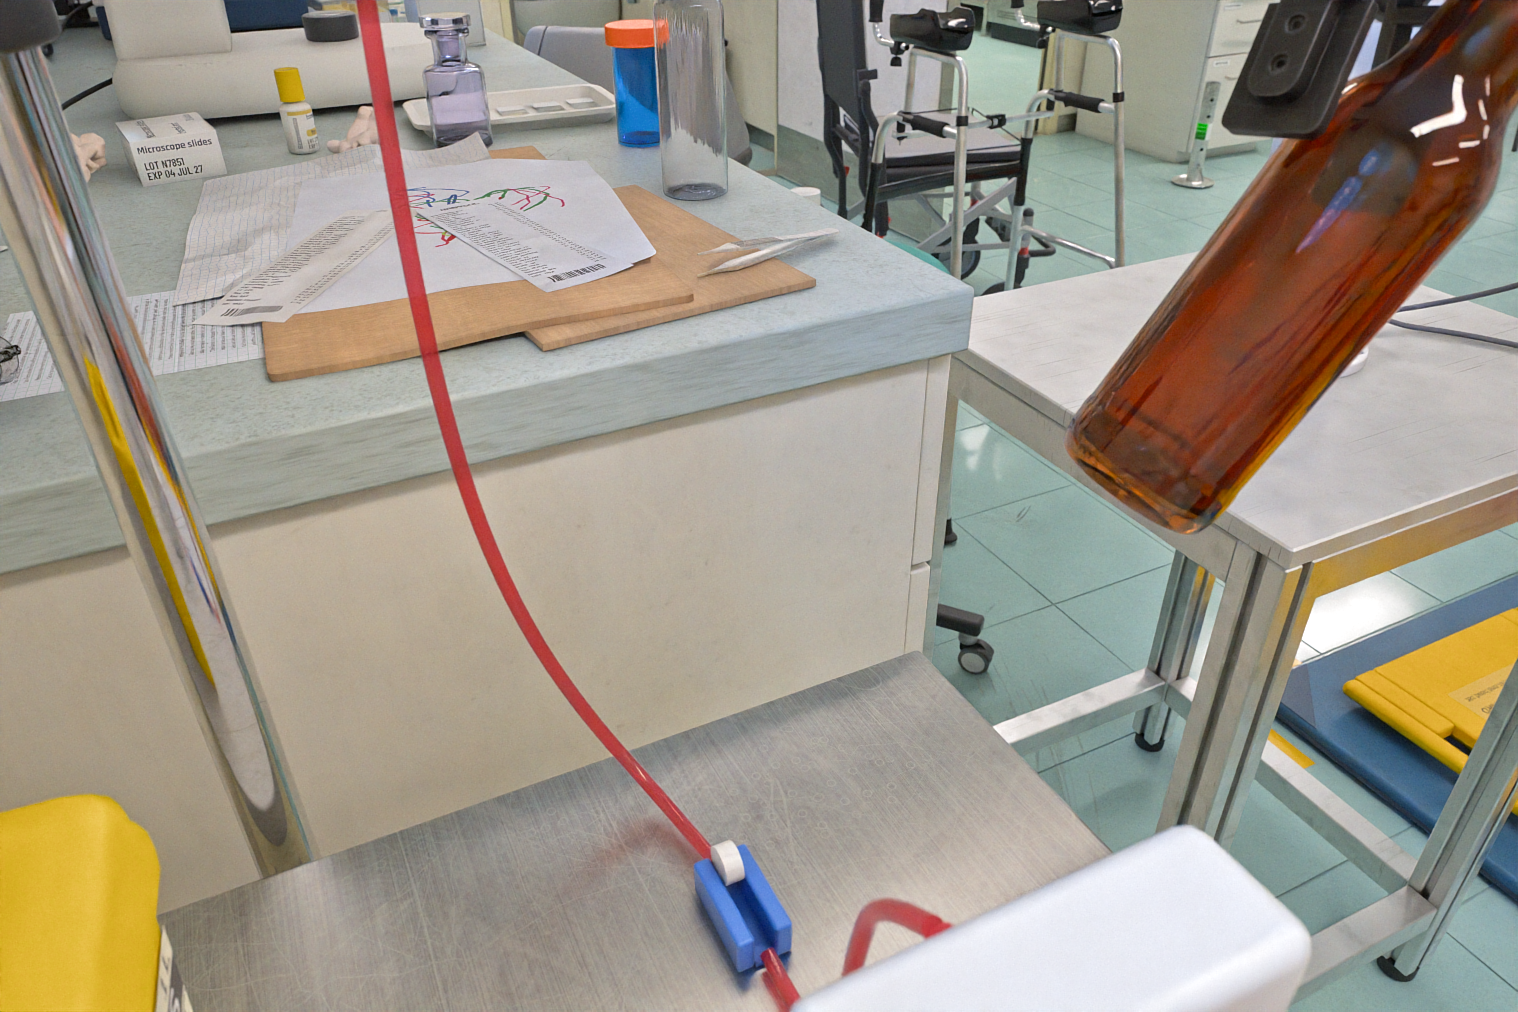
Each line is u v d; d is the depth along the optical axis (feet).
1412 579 6.069
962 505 6.817
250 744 1.328
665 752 1.529
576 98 3.432
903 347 1.982
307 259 2.123
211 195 2.569
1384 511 2.252
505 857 1.376
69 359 1.035
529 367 1.719
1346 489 2.329
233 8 4.667
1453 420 2.589
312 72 3.246
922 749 1.525
